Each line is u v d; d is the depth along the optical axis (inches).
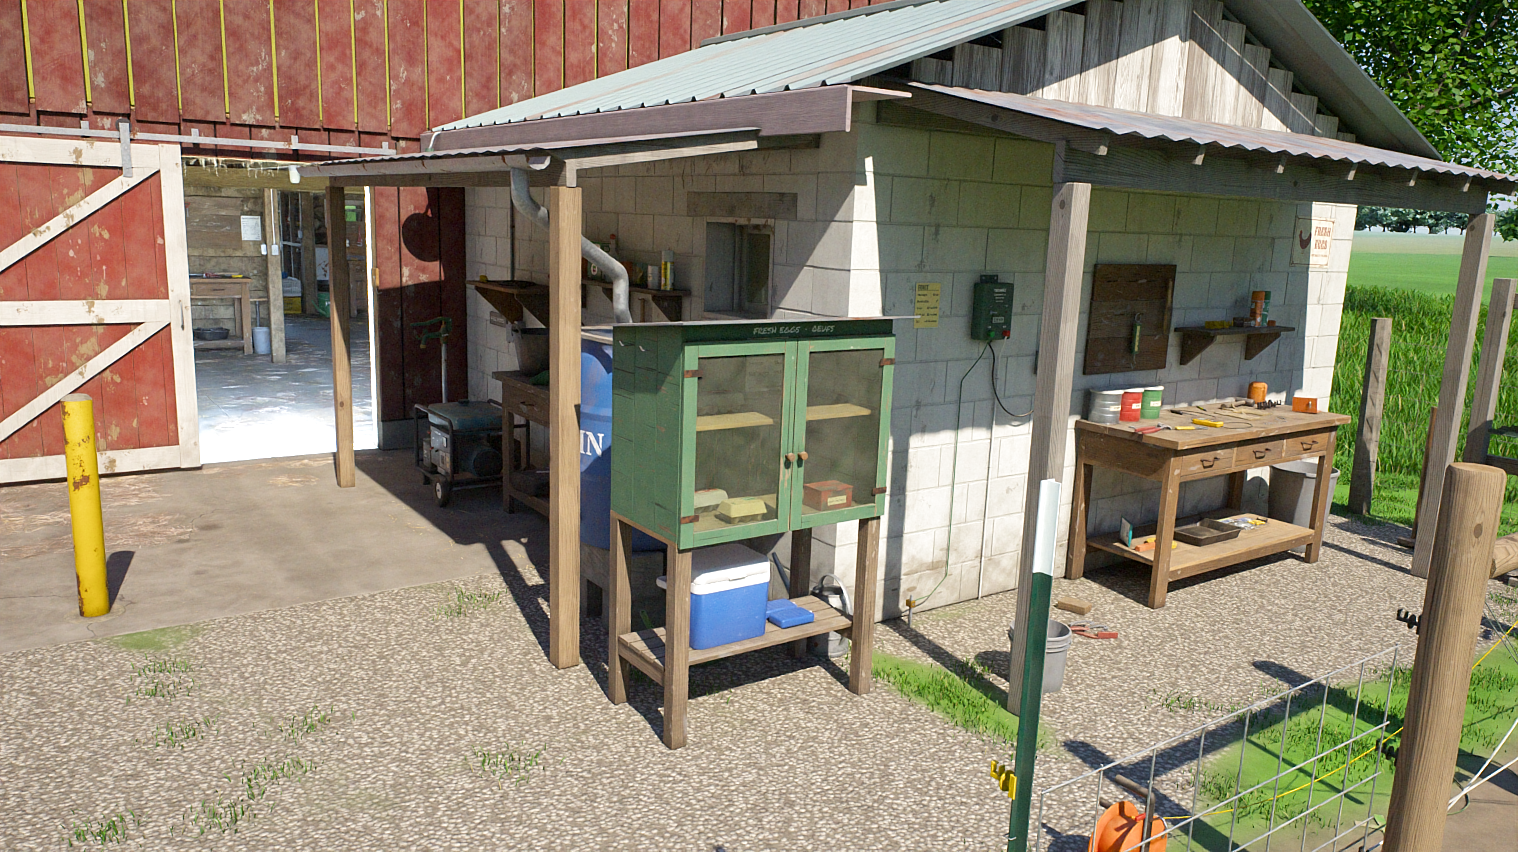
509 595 201.20
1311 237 256.06
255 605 191.80
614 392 150.67
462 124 281.73
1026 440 209.76
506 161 155.53
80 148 255.79
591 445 178.71
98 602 183.27
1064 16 194.57
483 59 309.16
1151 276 221.82
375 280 302.99
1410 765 103.27
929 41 179.54
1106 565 232.80
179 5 264.09
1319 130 249.80
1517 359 579.16
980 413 200.83
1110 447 212.31
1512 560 101.95
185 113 268.92
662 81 242.86
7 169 249.13
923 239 184.68
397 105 297.73
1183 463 203.89
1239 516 247.28
